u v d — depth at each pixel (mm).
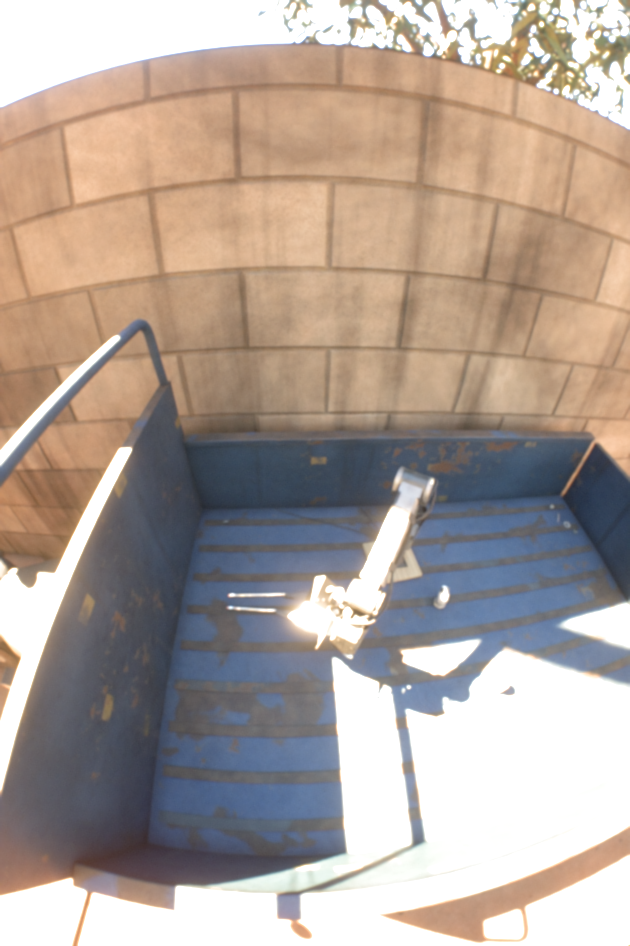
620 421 1196
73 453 1220
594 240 741
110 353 587
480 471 1166
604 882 479
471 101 543
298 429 1191
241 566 1059
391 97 557
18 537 1593
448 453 1105
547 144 585
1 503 1415
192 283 855
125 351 971
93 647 478
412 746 650
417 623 905
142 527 725
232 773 605
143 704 615
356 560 1079
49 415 418
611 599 886
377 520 1204
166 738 657
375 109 579
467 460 1129
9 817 200
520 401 1133
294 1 1660
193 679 780
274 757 641
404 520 699
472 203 721
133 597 651
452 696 737
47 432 1147
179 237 772
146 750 579
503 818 483
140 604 680
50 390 1033
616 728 578
